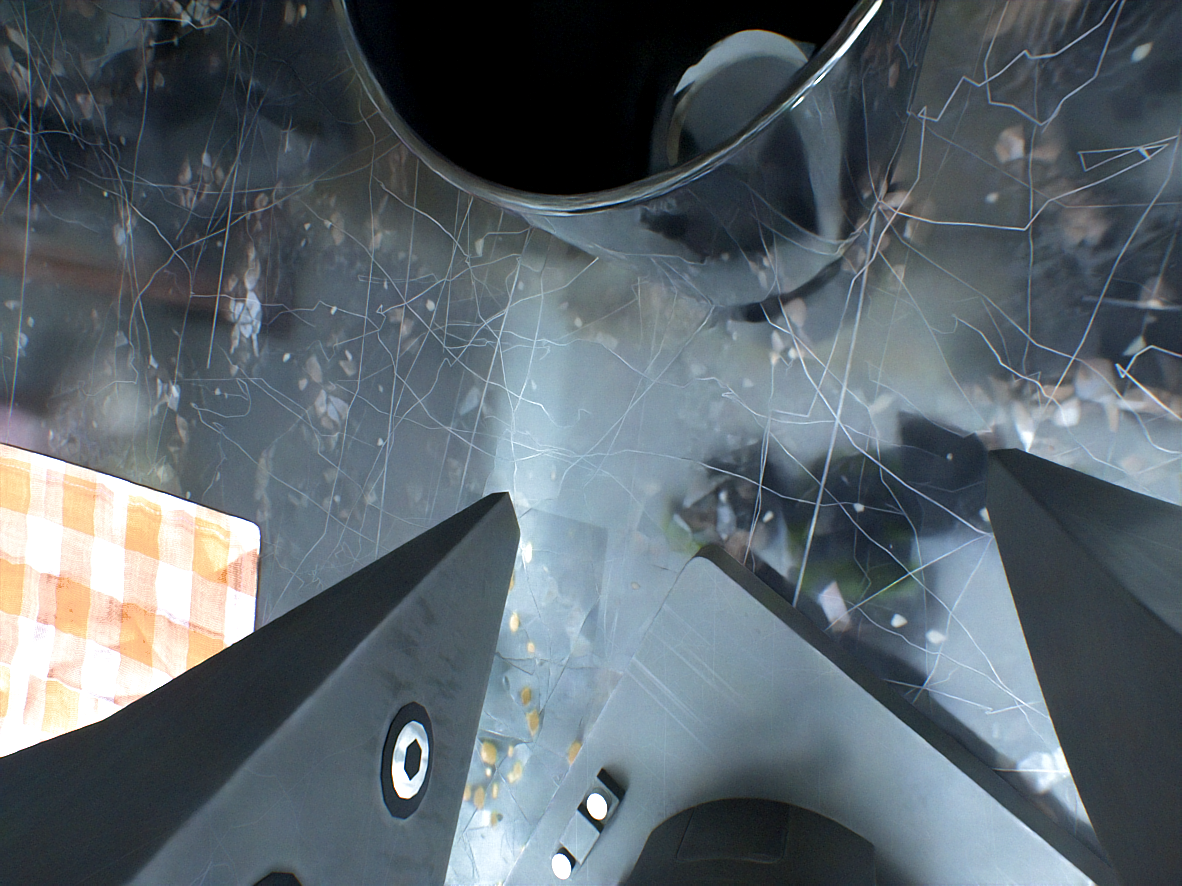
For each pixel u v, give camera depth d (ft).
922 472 0.519
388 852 0.183
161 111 0.818
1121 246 0.466
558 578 0.646
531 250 0.637
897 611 0.531
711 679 0.537
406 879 0.190
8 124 0.913
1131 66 0.463
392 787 0.186
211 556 0.825
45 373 0.931
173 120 0.812
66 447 0.925
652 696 0.558
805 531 0.554
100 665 0.917
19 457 0.955
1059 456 0.485
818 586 0.553
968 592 0.511
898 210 0.515
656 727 0.558
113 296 0.872
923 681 0.527
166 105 0.814
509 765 0.679
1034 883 0.461
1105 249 0.469
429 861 0.202
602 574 0.627
